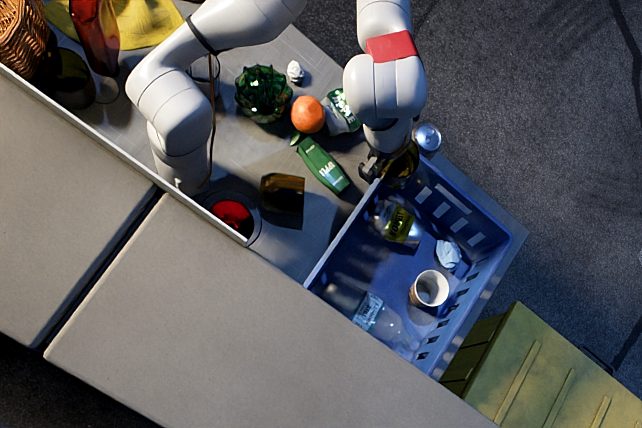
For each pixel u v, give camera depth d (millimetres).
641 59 2601
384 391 695
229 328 632
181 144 934
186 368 619
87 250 583
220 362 630
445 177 1187
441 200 1259
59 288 576
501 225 1234
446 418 723
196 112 882
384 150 908
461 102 2310
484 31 2335
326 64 1264
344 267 1286
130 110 1137
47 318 573
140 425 1950
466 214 1261
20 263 564
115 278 593
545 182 2452
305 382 662
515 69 2387
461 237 1352
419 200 1346
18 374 1827
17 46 968
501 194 2383
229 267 631
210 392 628
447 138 2294
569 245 2502
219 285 628
